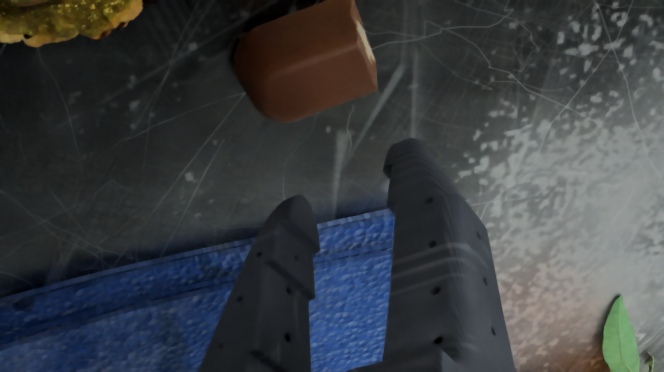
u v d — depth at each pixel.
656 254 0.325
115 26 0.173
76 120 0.198
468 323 0.143
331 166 0.240
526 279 0.306
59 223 0.216
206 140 0.218
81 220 0.218
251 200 0.237
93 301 0.232
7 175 0.200
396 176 0.167
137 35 0.190
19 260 0.218
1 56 0.179
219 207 0.234
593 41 0.244
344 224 0.254
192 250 0.240
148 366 0.248
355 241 0.256
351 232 0.253
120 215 0.222
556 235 0.296
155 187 0.221
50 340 0.226
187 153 0.218
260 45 0.195
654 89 0.266
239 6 0.196
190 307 0.241
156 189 0.222
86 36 0.185
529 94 0.249
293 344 0.171
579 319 0.334
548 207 0.285
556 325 0.331
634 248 0.317
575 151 0.272
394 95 0.232
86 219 0.219
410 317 0.147
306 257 0.183
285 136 0.227
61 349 0.231
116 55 0.191
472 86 0.240
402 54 0.224
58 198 0.211
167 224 0.231
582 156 0.275
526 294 0.312
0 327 0.223
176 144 0.215
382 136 0.240
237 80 0.209
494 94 0.245
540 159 0.269
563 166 0.275
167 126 0.210
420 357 0.127
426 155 0.169
